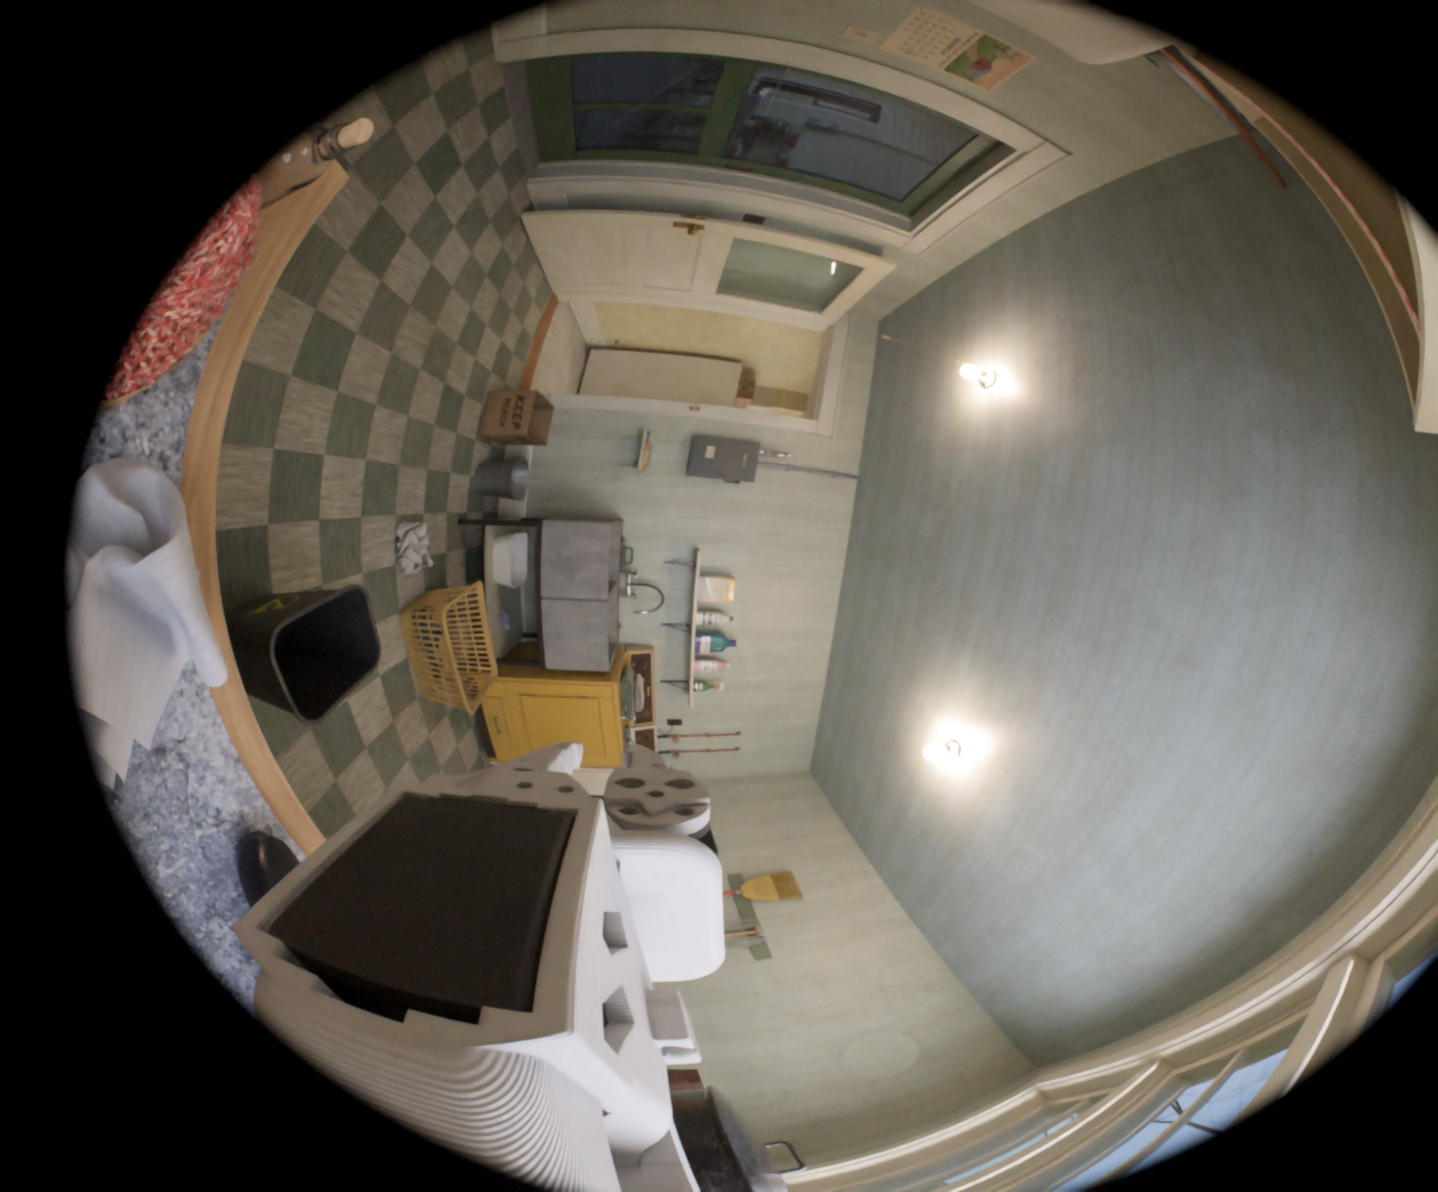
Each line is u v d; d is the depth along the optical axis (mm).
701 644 2623
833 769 2953
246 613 308
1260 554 638
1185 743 783
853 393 2676
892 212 1320
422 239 468
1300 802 412
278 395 306
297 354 303
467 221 600
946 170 910
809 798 3006
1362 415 290
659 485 2433
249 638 271
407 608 1140
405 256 459
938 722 1867
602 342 3016
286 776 379
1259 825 491
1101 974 653
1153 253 650
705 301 2168
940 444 1952
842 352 2538
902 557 2277
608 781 67
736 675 2953
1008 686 1482
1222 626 739
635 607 2583
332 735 631
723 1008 1012
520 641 2310
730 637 2863
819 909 1819
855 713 2691
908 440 2237
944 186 1040
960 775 1662
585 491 2279
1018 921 1102
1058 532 1297
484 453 1722
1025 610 1437
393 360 722
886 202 1252
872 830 2310
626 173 862
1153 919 629
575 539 1816
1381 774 230
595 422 2175
